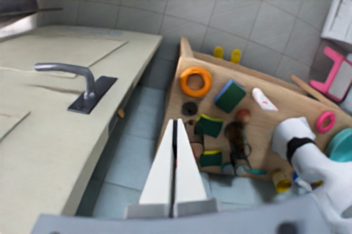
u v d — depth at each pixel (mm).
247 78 602
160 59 1322
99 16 1156
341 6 898
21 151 186
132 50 709
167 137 130
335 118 658
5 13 604
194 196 82
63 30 947
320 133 717
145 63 620
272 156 771
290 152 596
